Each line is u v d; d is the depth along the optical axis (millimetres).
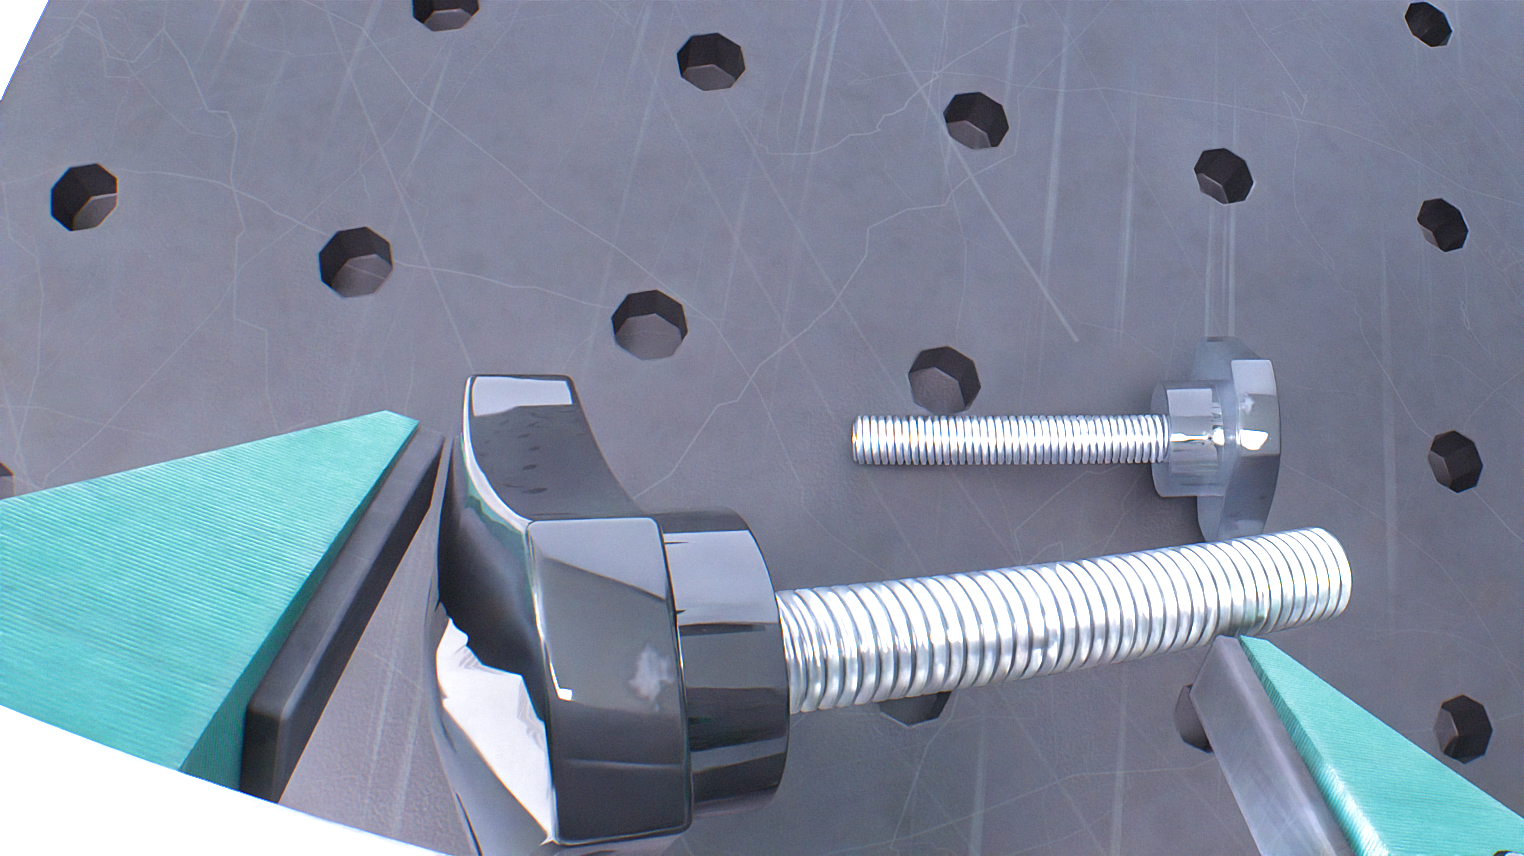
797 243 228
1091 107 262
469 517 66
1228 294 254
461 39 221
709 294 218
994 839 194
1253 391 208
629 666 59
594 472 70
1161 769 208
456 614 65
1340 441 248
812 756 190
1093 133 260
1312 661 226
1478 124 298
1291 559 103
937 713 203
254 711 50
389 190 205
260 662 52
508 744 59
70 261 178
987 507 219
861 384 221
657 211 221
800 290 224
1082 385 235
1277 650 98
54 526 51
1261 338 252
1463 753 236
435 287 201
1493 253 282
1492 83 305
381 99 211
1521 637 242
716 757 69
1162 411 219
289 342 188
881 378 223
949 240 239
